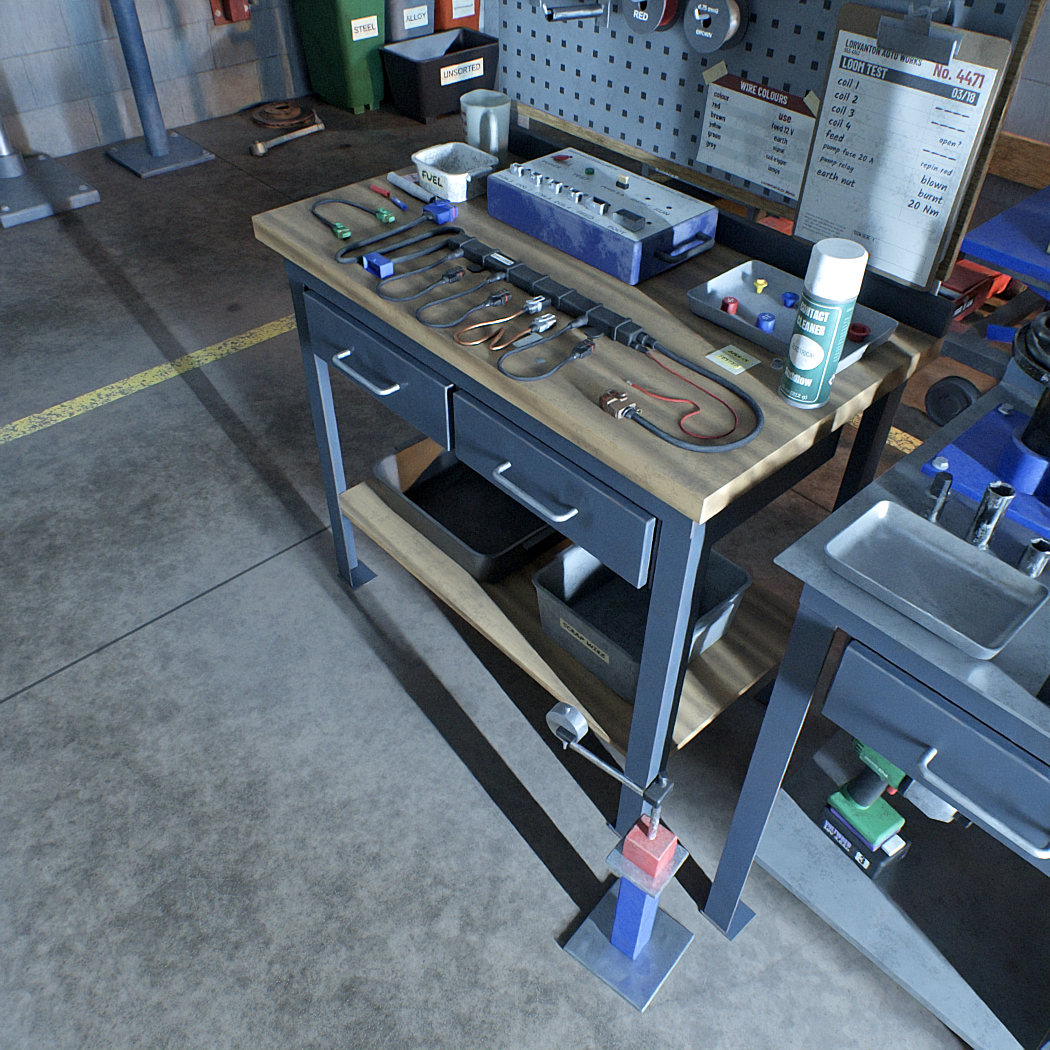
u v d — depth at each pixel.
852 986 1.531
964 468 1.138
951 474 1.052
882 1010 1.504
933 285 1.341
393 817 1.741
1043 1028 1.243
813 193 1.347
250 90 4.450
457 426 1.447
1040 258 2.334
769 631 1.778
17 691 1.937
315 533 2.307
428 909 1.613
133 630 2.065
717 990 1.523
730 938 1.582
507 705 1.934
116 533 2.293
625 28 1.501
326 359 1.682
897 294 1.360
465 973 1.535
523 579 1.868
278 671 1.988
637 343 1.301
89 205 3.669
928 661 0.975
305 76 4.604
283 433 2.604
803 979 1.538
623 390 1.234
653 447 1.144
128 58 3.733
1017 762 0.934
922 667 0.985
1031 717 0.880
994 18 1.107
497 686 1.970
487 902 1.624
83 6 3.797
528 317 1.368
